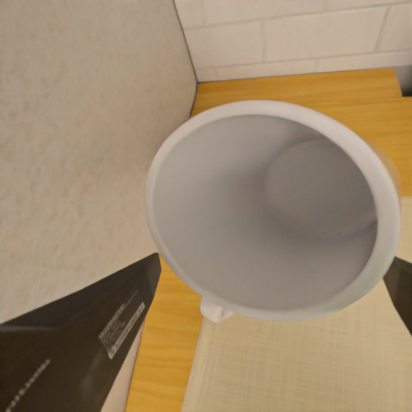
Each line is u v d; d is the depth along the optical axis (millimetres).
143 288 112
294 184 178
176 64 441
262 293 116
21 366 65
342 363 285
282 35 454
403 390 266
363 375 277
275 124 113
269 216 179
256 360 298
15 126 174
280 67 505
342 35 445
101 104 258
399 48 455
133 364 319
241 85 524
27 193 183
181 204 135
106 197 266
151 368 311
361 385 273
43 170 195
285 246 158
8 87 169
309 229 177
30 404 68
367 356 284
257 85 517
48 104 199
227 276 127
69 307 85
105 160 264
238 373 295
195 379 299
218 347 310
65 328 77
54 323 77
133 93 313
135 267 112
